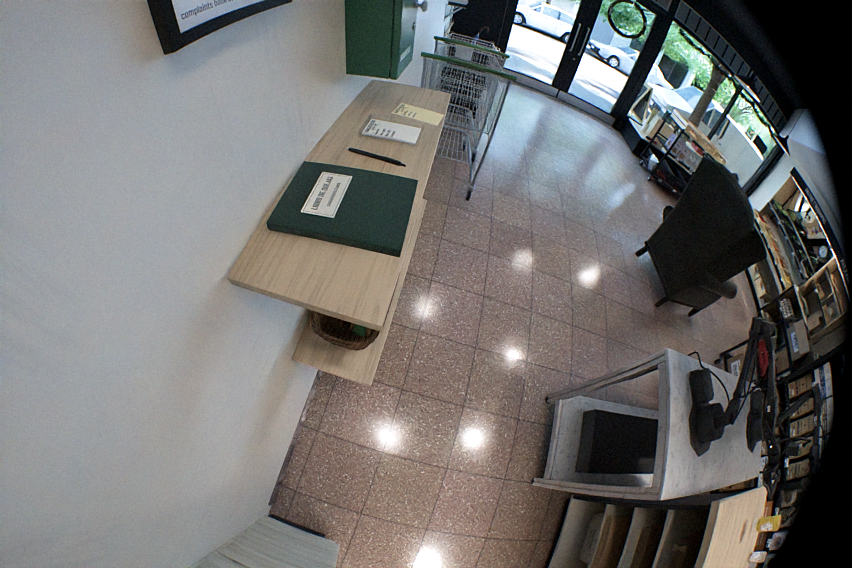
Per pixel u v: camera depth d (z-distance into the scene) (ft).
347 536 3.417
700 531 1.057
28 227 0.389
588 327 4.905
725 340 4.580
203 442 1.551
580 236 5.972
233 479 2.106
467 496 3.674
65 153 0.430
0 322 0.339
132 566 0.801
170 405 1.189
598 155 7.934
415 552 3.283
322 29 1.337
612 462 3.011
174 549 1.231
